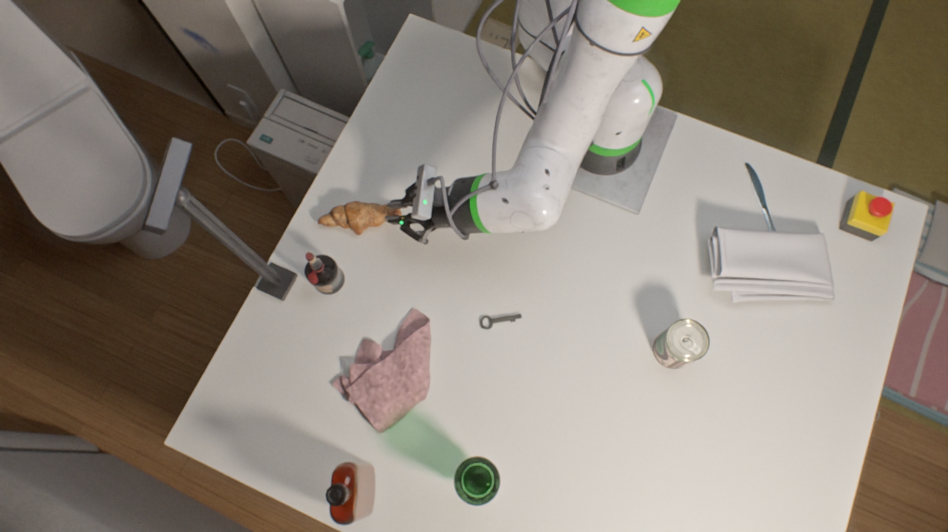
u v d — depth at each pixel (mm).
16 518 1316
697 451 1135
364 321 1212
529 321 1209
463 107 1351
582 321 1209
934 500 1965
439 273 1240
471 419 1156
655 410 1157
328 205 1285
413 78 1373
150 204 784
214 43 1837
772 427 1147
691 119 1337
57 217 1778
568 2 1027
